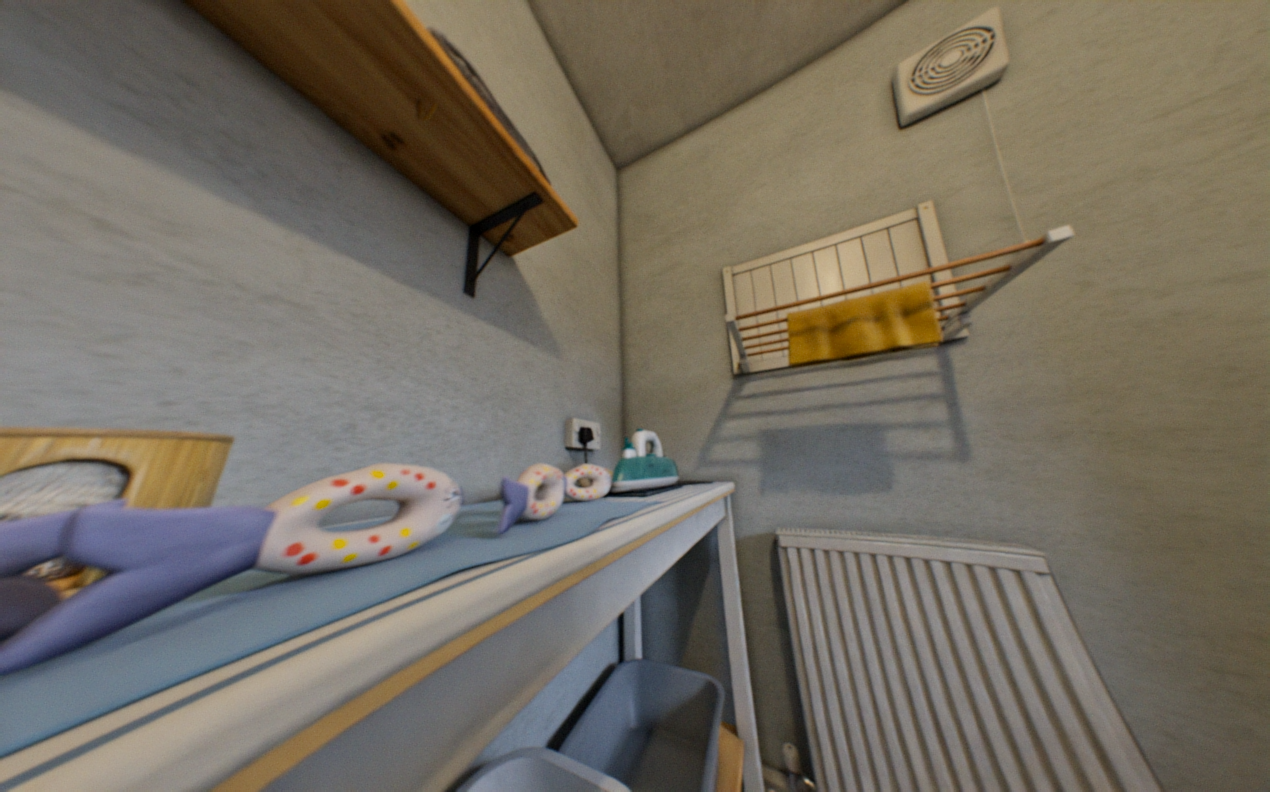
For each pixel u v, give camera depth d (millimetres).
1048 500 743
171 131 380
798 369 1012
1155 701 665
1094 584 704
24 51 335
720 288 1188
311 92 472
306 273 443
